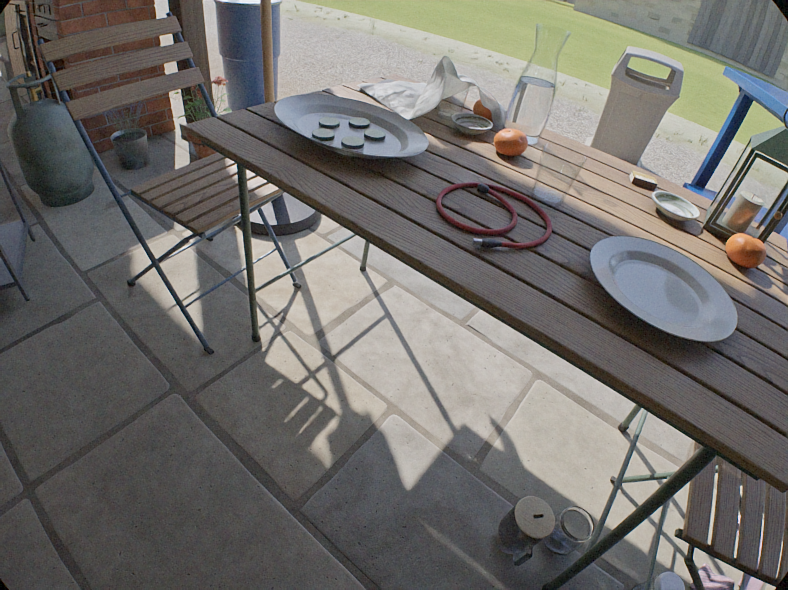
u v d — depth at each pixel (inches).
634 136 101.85
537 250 24.08
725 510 23.65
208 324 53.32
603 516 32.00
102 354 47.74
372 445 43.95
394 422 46.25
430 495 40.74
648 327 20.31
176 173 45.39
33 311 50.85
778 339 20.92
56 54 35.59
